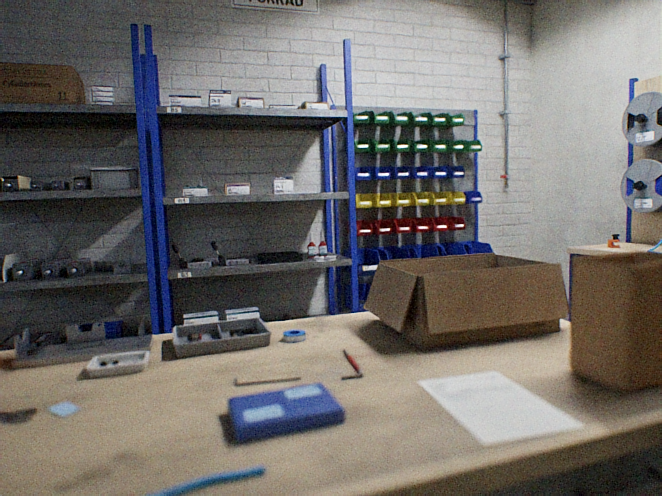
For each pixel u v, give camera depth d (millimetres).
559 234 2949
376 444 573
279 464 536
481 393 709
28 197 1875
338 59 2679
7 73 1837
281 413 619
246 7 2497
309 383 778
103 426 643
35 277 2011
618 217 2528
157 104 2369
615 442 579
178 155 2460
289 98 2613
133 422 653
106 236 2386
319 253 2435
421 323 928
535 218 3147
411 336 978
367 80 2743
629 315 675
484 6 2939
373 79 2754
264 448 573
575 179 2797
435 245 2838
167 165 2447
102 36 2302
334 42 2664
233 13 2482
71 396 752
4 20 2168
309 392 686
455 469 513
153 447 582
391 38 2767
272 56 2564
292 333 1051
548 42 2926
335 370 834
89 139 2324
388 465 526
